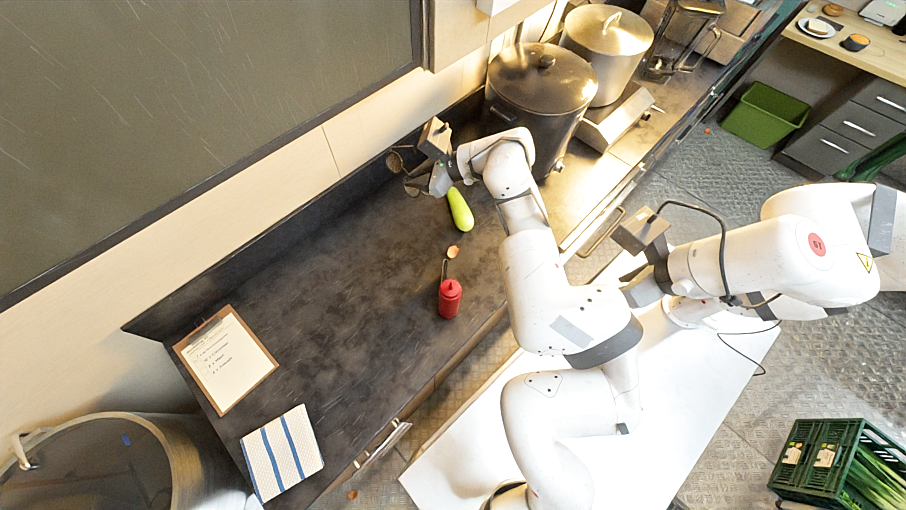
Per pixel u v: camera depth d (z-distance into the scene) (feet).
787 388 5.839
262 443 2.584
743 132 8.524
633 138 4.271
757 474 5.238
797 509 4.734
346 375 2.879
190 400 4.003
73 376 2.620
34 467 2.317
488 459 2.714
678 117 4.471
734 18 4.537
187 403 3.998
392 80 1.453
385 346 2.999
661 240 1.556
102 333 2.557
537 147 3.332
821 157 7.501
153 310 2.676
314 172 3.053
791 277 1.113
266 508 2.445
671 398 2.959
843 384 5.892
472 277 3.329
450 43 1.493
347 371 2.894
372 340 3.021
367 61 1.302
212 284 2.949
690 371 3.070
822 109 7.797
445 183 2.183
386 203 3.716
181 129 0.987
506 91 3.062
